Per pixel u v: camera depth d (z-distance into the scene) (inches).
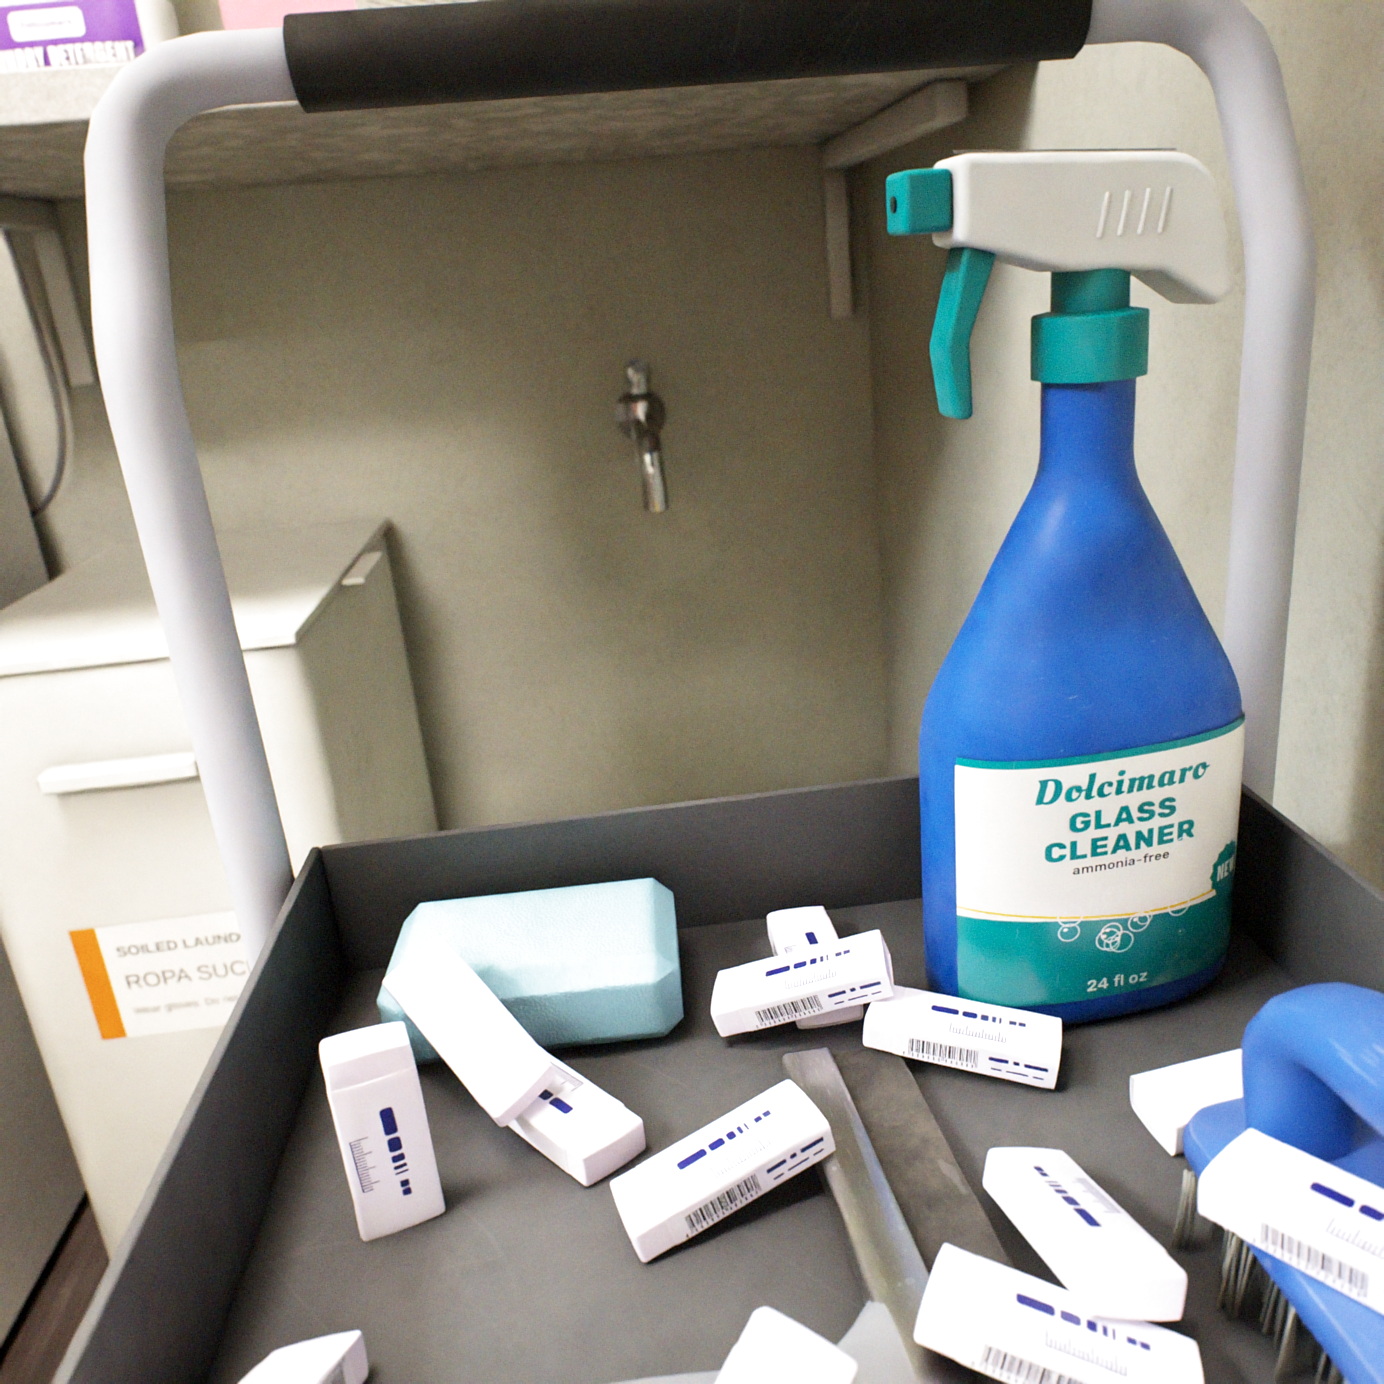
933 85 31.42
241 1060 13.14
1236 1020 15.12
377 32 14.35
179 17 42.90
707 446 50.25
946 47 15.25
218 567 14.99
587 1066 15.28
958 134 35.34
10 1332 39.37
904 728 51.55
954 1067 14.69
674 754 54.78
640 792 55.21
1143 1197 12.48
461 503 49.84
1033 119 29.51
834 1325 11.29
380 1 34.30
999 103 31.70
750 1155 12.49
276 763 34.02
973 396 36.76
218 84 14.49
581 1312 11.66
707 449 50.29
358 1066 12.11
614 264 47.41
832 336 49.33
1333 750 19.80
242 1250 12.54
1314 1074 10.68
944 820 14.53
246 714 15.51
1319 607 19.73
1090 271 12.74
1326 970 14.99
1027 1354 9.89
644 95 29.75
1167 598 13.83
